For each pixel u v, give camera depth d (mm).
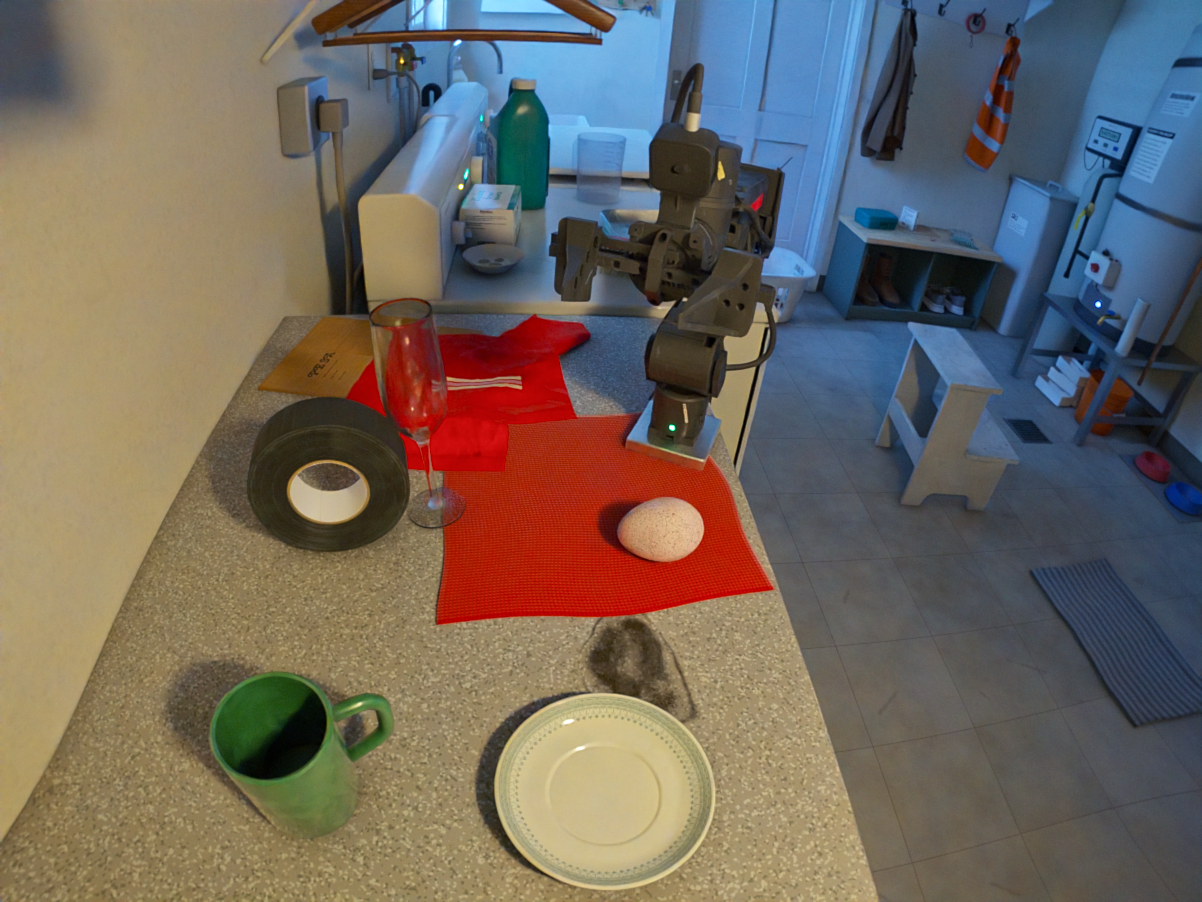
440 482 688
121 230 501
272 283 915
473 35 817
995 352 3175
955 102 2890
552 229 1317
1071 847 1169
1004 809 1259
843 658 1622
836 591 1808
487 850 395
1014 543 2003
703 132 441
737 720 490
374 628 534
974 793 1299
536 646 535
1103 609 1757
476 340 921
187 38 556
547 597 575
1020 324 3318
